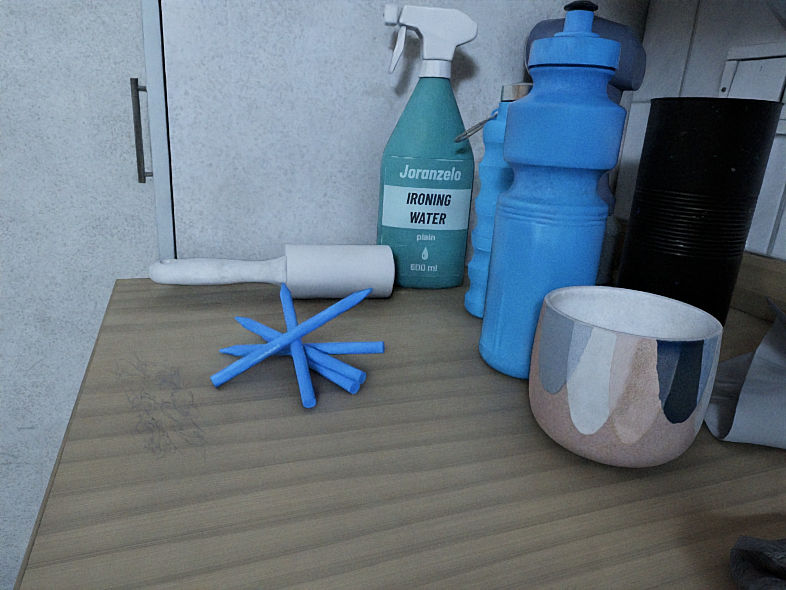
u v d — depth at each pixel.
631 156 0.711
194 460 0.272
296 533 0.229
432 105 0.529
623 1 0.657
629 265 0.509
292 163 0.579
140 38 0.854
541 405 0.294
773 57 0.534
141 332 0.424
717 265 0.467
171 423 0.303
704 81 0.608
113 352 0.386
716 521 0.252
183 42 0.510
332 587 0.203
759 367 0.336
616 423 0.264
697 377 0.258
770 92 0.530
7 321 0.911
